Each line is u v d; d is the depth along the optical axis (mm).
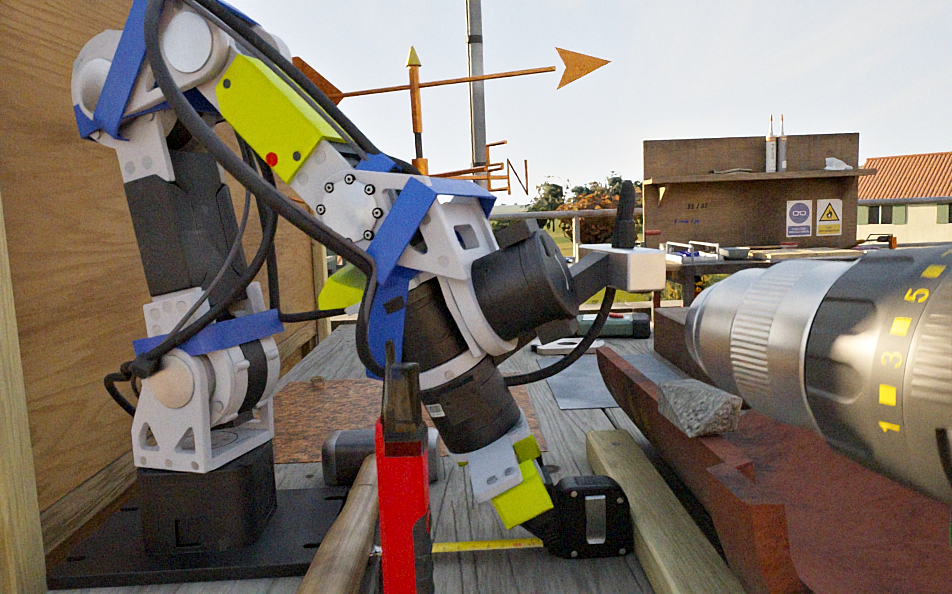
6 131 571
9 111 576
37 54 618
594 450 606
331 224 406
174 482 470
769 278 181
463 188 424
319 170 418
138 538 501
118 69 438
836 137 3798
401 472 318
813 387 154
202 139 343
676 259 3362
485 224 454
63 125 654
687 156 3791
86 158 691
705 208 3828
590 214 4176
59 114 648
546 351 1118
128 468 752
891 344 135
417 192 385
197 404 458
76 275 665
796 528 450
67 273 650
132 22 428
